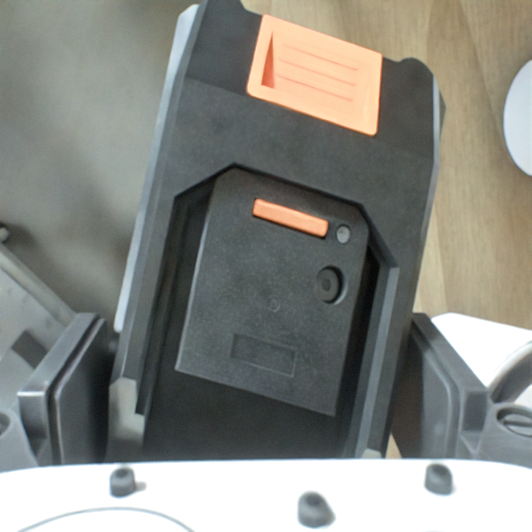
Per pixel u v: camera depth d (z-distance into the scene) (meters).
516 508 0.063
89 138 1.083
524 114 0.271
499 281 0.307
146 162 1.115
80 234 1.105
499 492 0.066
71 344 0.115
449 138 0.287
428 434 0.114
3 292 0.945
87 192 1.096
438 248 0.295
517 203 0.303
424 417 0.117
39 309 0.963
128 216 1.122
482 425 0.102
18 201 1.069
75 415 0.109
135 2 1.068
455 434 0.104
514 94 0.282
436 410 0.110
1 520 0.060
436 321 0.291
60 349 0.113
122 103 1.089
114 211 1.114
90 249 1.113
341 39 0.266
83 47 1.058
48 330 0.972
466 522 0.060
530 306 0.314
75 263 1.110
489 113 0.291
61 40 1.047
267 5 0.256
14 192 1.065
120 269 1.133
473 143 0.291
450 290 0.300
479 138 0.291
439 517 0.061
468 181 0.293
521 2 0.286
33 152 1.063
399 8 0.271
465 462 0.073
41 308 0.964
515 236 0.305
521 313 0.313
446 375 0.108
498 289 0.307
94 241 1.113
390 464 0.072
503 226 0.302
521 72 0.286
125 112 1.092
